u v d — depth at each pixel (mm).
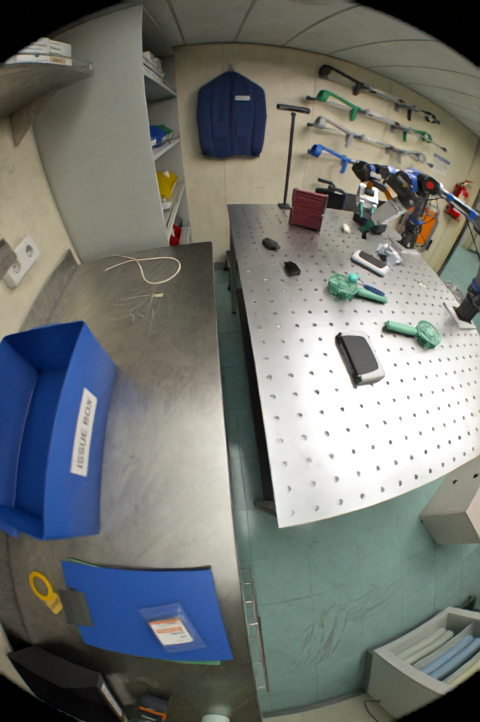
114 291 691
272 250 831
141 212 723
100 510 369
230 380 1521
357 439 469
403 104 599
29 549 288
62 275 700
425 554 862
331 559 948
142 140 480
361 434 474
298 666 537
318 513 393
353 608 753
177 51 414
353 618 711
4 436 368
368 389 532
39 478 384
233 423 1374
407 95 534
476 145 619
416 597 697
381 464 436
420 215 749
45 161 412
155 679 149
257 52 471
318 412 504
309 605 802
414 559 861
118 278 728
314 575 905
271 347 593
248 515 1103
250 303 674
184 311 634
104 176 558
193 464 430
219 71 616
